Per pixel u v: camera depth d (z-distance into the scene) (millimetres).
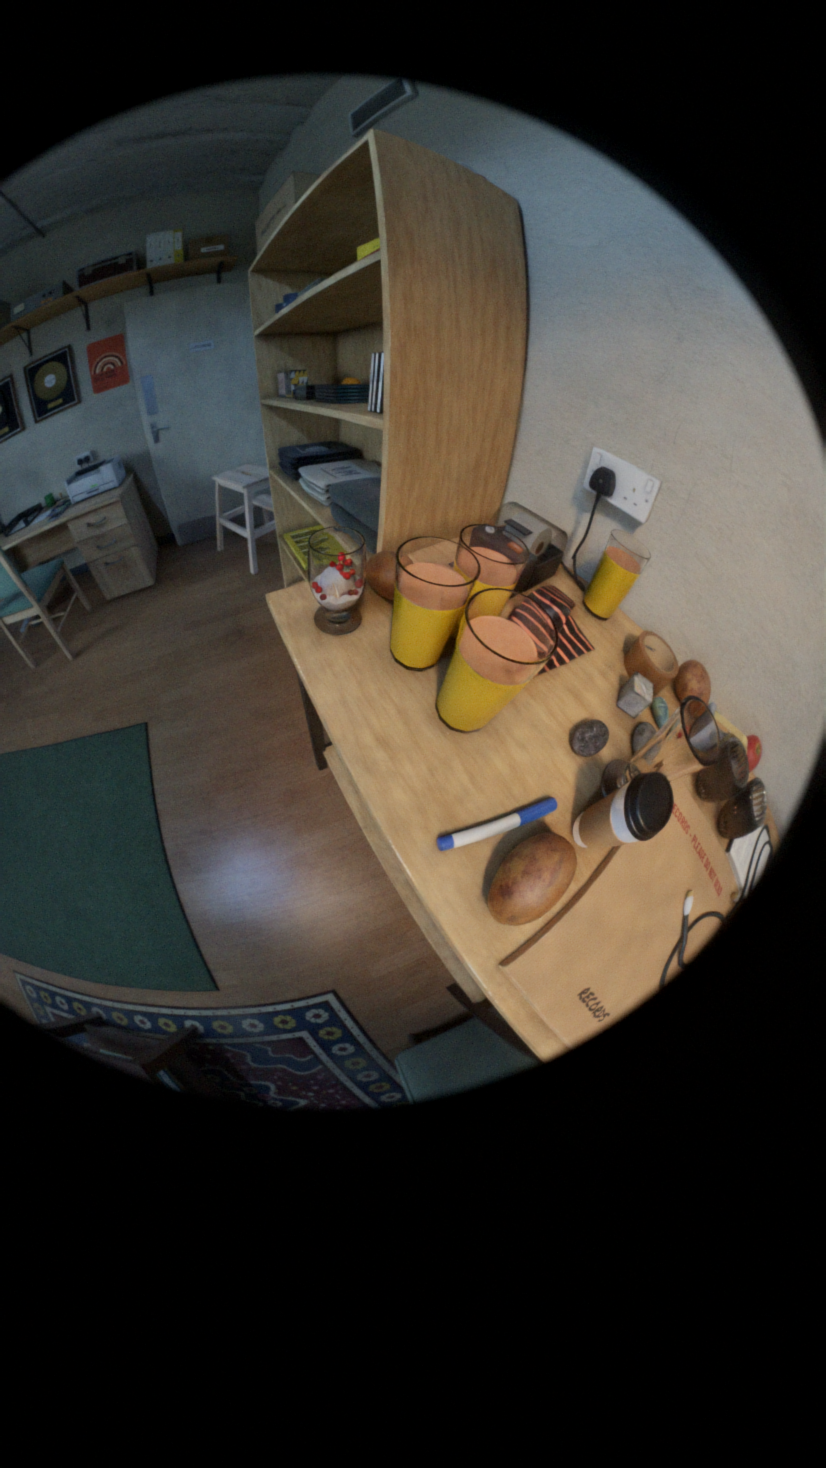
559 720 273
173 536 2444
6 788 736
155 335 1314
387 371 364
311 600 465
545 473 508
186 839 799
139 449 1892
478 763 256
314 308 551
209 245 928
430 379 386
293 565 1642
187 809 897
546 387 410
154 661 1473
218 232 980
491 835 186
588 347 275
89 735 1091
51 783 850
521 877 123
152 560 2060
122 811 839
